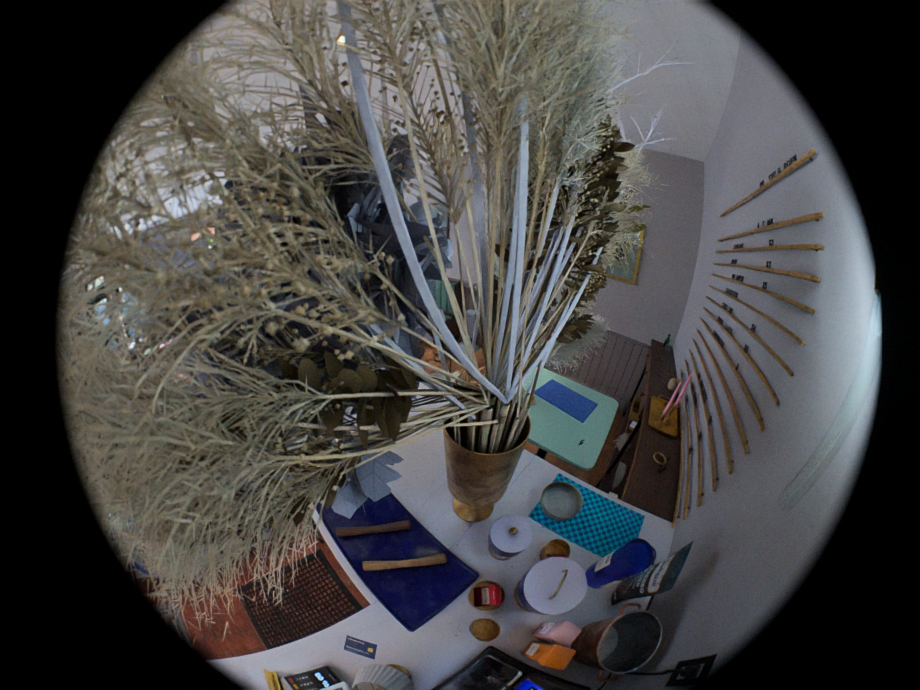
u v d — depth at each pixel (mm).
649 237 1897
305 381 174
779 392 237
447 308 4080
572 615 308
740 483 268
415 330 411
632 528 535
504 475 475
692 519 404
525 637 267
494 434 414
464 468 460
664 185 1563
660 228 1777
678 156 1302
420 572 453
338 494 329
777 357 265
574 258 419
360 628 253
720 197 843
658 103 728
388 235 202
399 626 288
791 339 217
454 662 199
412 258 170
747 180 405
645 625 155
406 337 394
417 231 185
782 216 209
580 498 638
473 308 3926
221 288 57
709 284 1127
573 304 457
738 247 606
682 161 1297
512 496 723
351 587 856
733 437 415
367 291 262
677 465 757
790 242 195
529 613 338
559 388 1435
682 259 1712
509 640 263
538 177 209
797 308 192
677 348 1773
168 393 63
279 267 91
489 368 328
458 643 258
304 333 219
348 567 424
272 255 86
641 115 982
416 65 74
